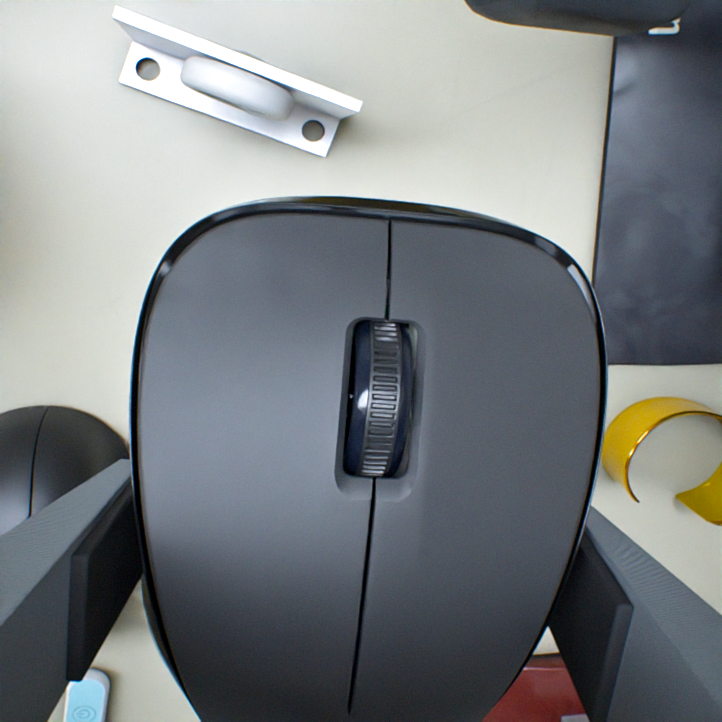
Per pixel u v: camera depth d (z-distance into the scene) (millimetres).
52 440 289
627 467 321
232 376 97
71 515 101
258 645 97
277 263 100
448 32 287
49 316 297
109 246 292
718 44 291
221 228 101
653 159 304
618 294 321
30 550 90
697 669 80
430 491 96
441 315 99
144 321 102
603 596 101
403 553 96
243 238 101
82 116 277
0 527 275
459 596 98
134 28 232
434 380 96
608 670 97
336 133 292
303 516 95
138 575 121
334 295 98
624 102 298
